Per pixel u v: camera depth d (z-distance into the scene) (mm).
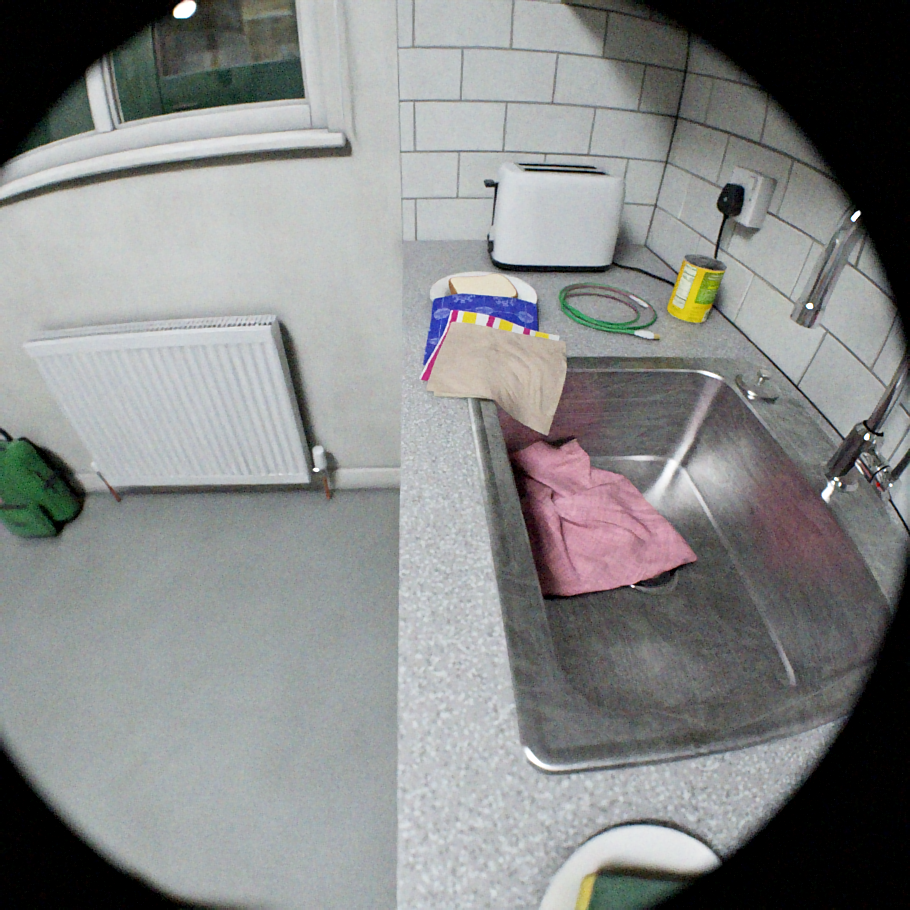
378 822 951
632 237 1081
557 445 733
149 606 1349
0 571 1419
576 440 724
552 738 305
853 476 452
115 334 1140
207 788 990
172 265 1109
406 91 864
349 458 1614
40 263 1072
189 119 960
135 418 1336
